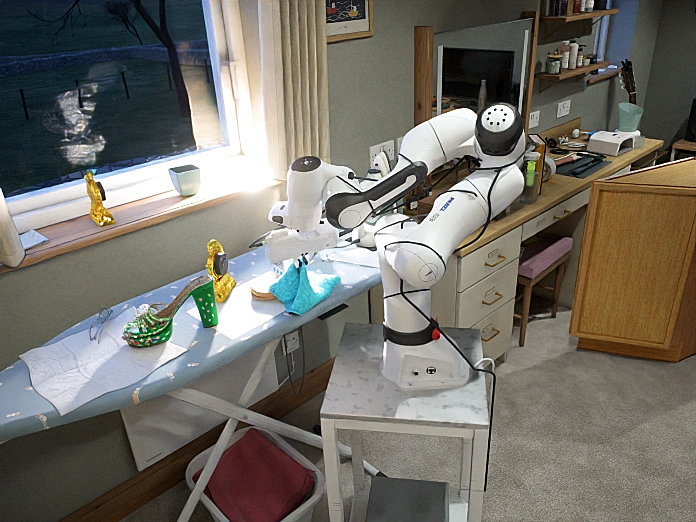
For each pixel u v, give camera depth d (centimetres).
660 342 254.8
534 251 272.1
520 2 275.7
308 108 194.7
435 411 128.4
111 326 147.4
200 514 201.3
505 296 245.8
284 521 168.8
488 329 244.1
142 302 158.1
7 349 158.2
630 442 221.6
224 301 156.2
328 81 208.3
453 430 126.3
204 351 135.4
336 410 130.3
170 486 212.2
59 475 181.0
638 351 267.3
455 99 252.6
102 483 193.1
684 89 397.7
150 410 187.8
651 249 238.0
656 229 233.8
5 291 153.3
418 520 165.7
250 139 212.6
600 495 200.2
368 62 219.1
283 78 186.3
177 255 186.6
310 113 199.3
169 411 193.3
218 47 196.7
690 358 266.3
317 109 197.4
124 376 128.0
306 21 180.8
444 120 131.7
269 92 185.2
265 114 189.4
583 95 350.1
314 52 187.9
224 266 157.0
